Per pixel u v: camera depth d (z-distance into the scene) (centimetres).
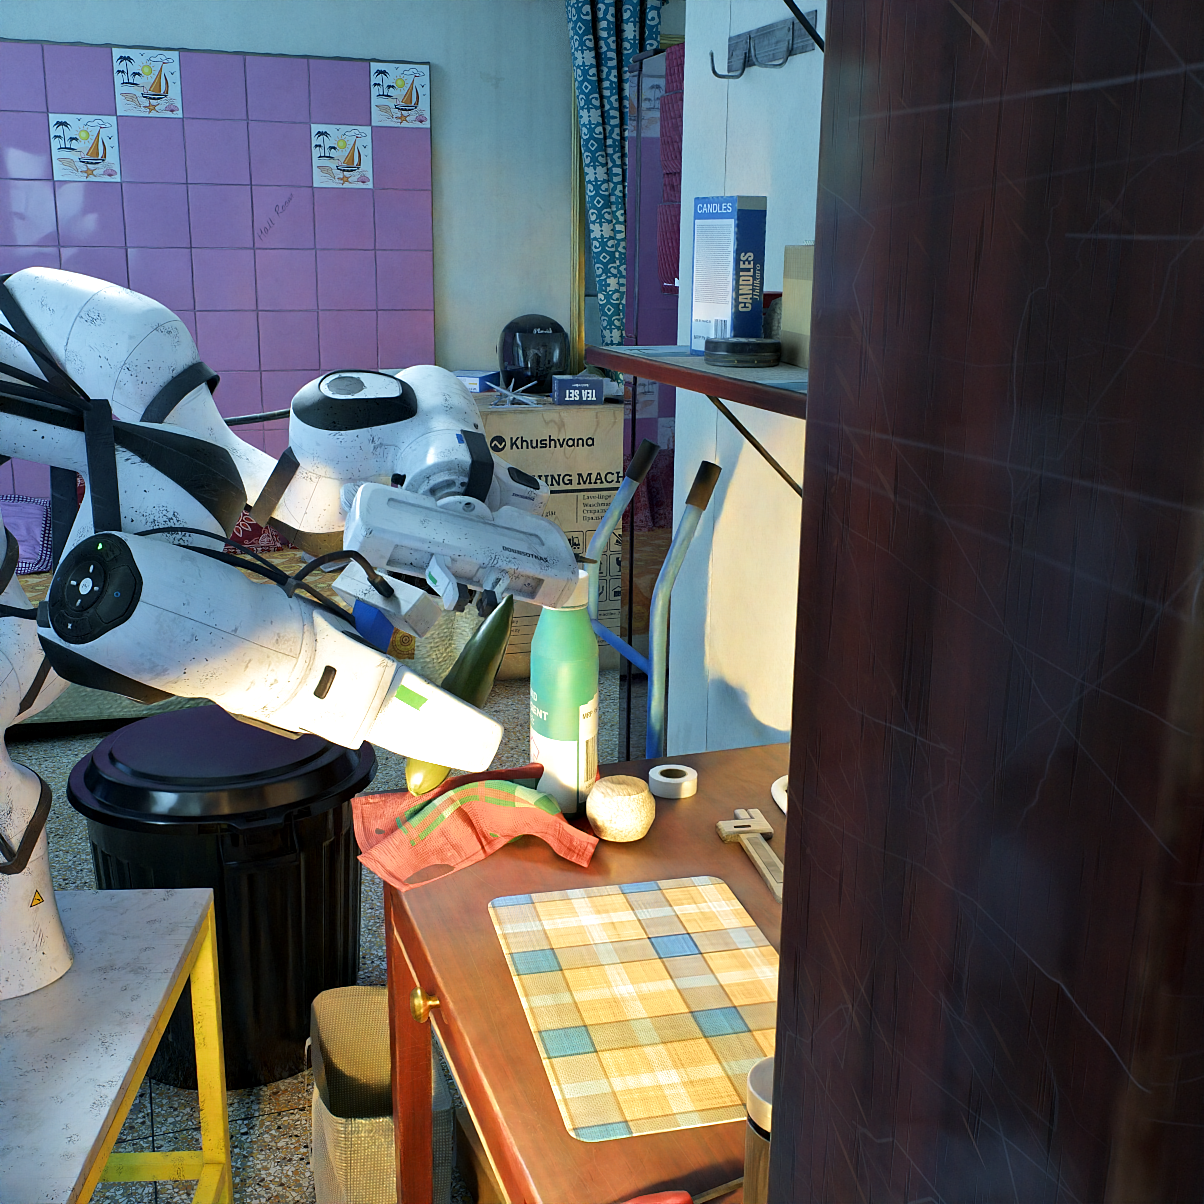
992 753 17.4
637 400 273.8
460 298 479.5
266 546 457.6
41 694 147.1
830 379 20.6
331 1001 200.0
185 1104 224.3
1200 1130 15.5
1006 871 17.3
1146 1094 15.2
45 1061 135.6
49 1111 127.9
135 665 80.7
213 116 436.3
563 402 434.4
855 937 21.1
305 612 88.2
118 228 435.0
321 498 123.5
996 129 16.4
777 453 173.7
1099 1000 15.7
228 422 137.9
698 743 205.3
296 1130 218.1
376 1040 205.0
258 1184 205.5
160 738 232.6
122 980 150.6
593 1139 93.8
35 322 125.4
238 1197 202.7
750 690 186.6
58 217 428.5
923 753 18.9
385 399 120.7
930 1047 19.3
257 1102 225.0
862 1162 21.4
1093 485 15.2
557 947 119.4
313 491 123.3
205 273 446.8
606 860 136.8
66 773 362.1
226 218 444.9
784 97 165.0
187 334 129.3
